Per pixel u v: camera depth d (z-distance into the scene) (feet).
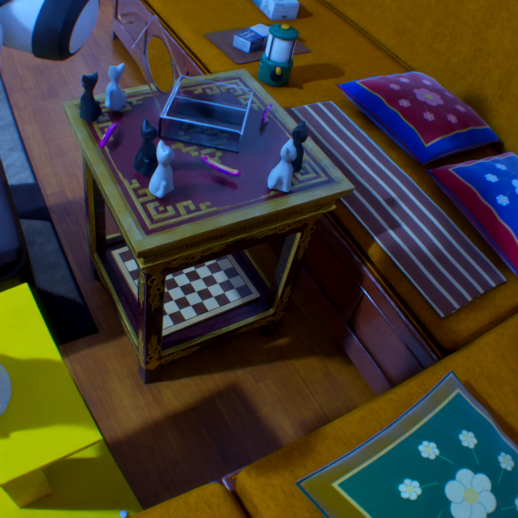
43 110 6.914
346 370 5.202
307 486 2.715
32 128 6.635
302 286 5.453
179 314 4.754
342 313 4.980
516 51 4.967
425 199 4.744
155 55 3.591
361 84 5.318
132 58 8.121
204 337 4.663
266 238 3.976
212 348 5.088
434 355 3.991
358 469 2.713
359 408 3.403
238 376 4.947
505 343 3.868
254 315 4.917
